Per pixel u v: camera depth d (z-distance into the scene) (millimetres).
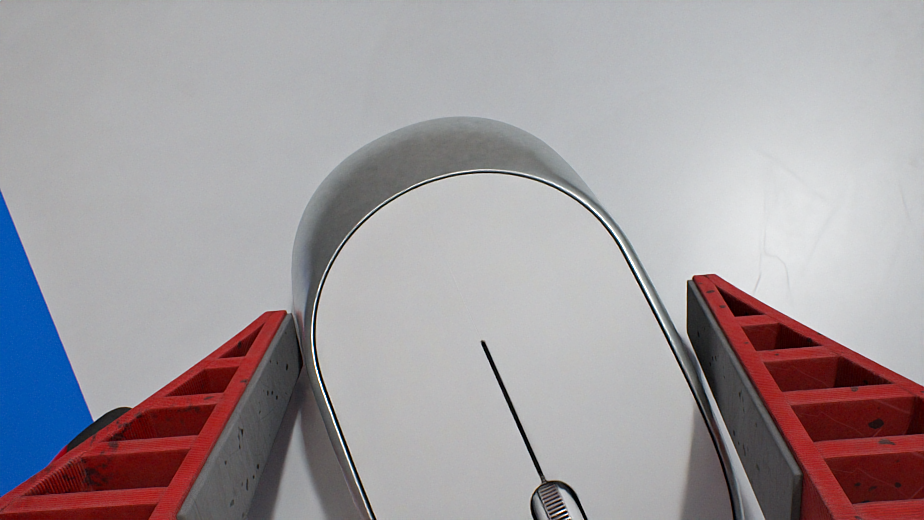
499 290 129
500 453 122
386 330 129
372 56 183
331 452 153
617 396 124
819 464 90
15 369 166
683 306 155
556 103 174
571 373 124
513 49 180
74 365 165
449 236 133
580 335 126
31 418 162
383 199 139
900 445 92
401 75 181
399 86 180
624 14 180
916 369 146
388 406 126
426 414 124
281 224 171
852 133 163
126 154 181
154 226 174
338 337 131
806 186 161
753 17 176
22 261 175
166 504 96
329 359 130
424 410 125
